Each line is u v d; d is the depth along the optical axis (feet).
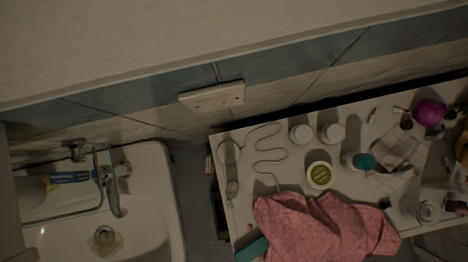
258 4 0.654
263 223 2.318
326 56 1.181
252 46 0.881
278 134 2.517
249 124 3.444
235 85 1.201
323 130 2.332
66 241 2.971
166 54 0.819
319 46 1.027
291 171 2.496
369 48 1.207
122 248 2.963
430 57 1.718
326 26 0.881
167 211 2.527
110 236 2.967
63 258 2.956
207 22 0.684
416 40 1.239
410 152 2.422
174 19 0.636
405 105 2.512
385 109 2.513
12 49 0.596
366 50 1.229
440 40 1.336
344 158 2.381
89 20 0.560
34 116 1.078
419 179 2.473
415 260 5.096
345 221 2.317
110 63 0.792
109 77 0.883
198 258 5.166
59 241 2.967
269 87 1.538
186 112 1.718
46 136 1.489
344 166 2.410
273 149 2.496
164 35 0.701
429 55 1.648
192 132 2.895
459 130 2.491
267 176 2.497
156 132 2.301
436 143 2.488
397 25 0.981
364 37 1.039
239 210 2.484
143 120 1.667
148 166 2.553
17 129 1.206
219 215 5.192
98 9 0.531
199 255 5.169
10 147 1.552
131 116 1.486
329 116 2.518
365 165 2.121
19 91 0.829
